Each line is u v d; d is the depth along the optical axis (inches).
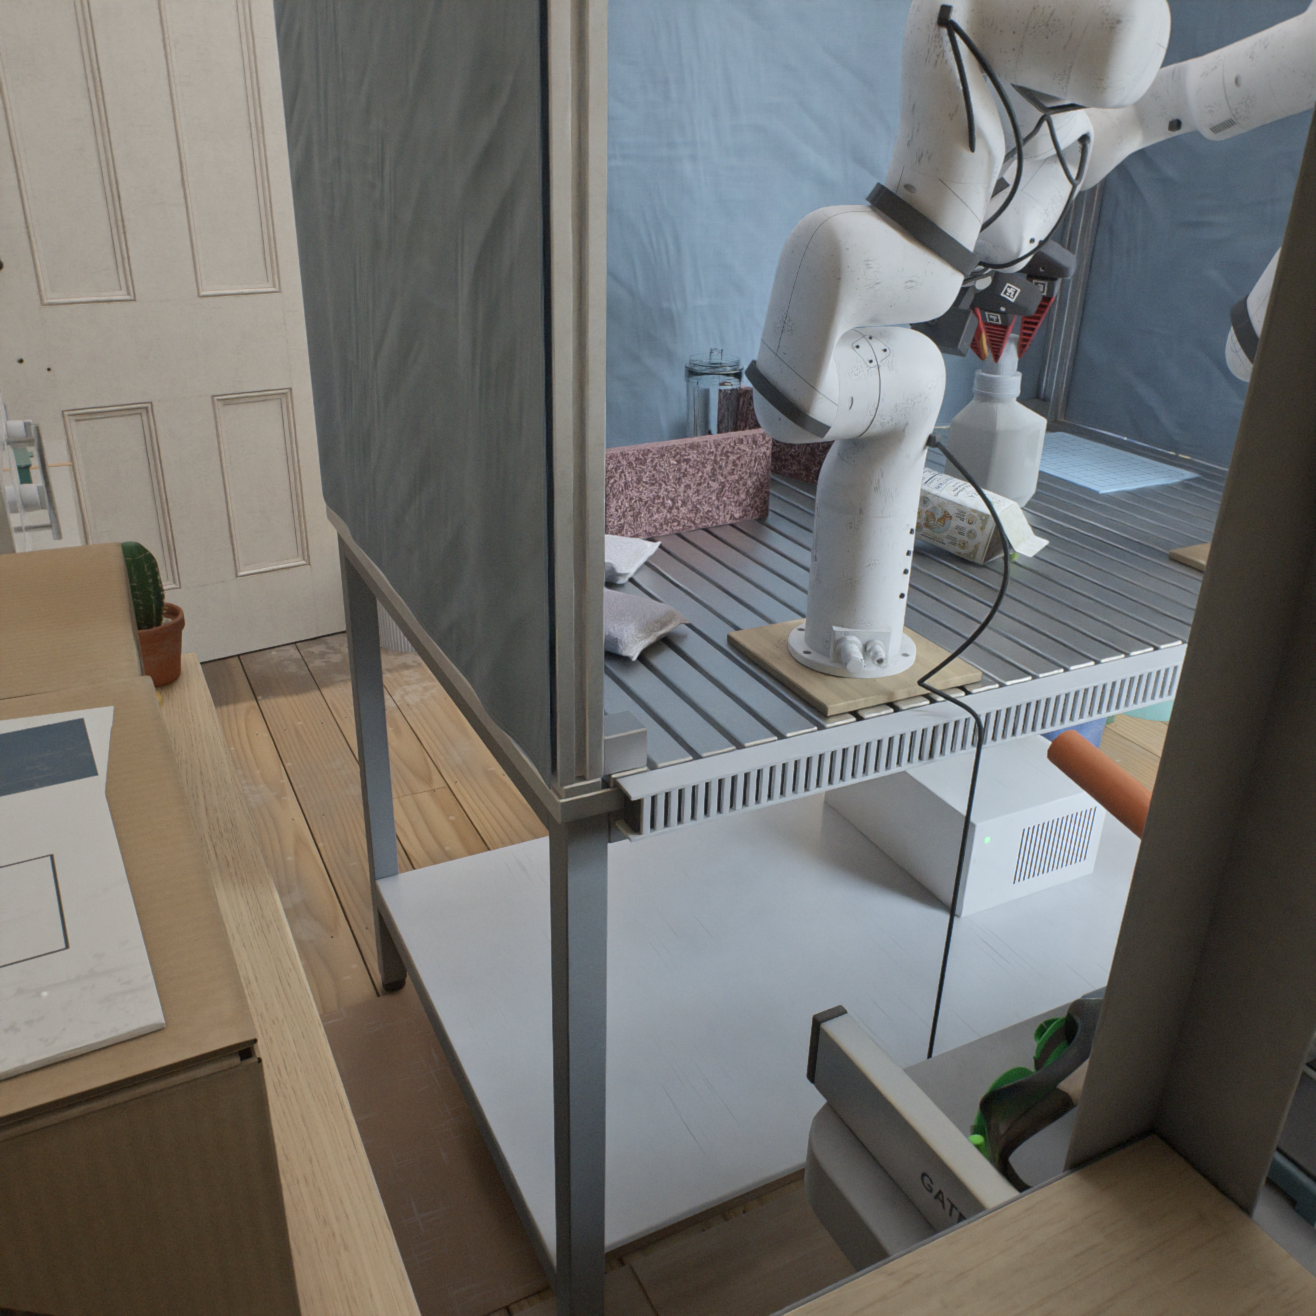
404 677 118.57
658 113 63.93
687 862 74.71
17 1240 18.06
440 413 40.20
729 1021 61.60
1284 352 10.10
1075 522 62.51
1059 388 83.73
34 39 93.68
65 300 101.13
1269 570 11.23
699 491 58.92
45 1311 18.79
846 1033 28.16
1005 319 54.64
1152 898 12.54
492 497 36.34
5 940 20.66
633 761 37.34
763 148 67.55
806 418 38.03
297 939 80.68
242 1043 18.82
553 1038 42.82
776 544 57.91
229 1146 19.29
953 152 34.35
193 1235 19.64
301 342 114.12
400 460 46.18
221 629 119.82
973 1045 30.80
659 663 44.85
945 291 37.19
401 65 37.43
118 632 34.61
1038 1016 31.88
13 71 93.63
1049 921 70.15
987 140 34.39
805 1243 59.72
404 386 43.57
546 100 28.34
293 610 123.68
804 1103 56.58
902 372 39.07
